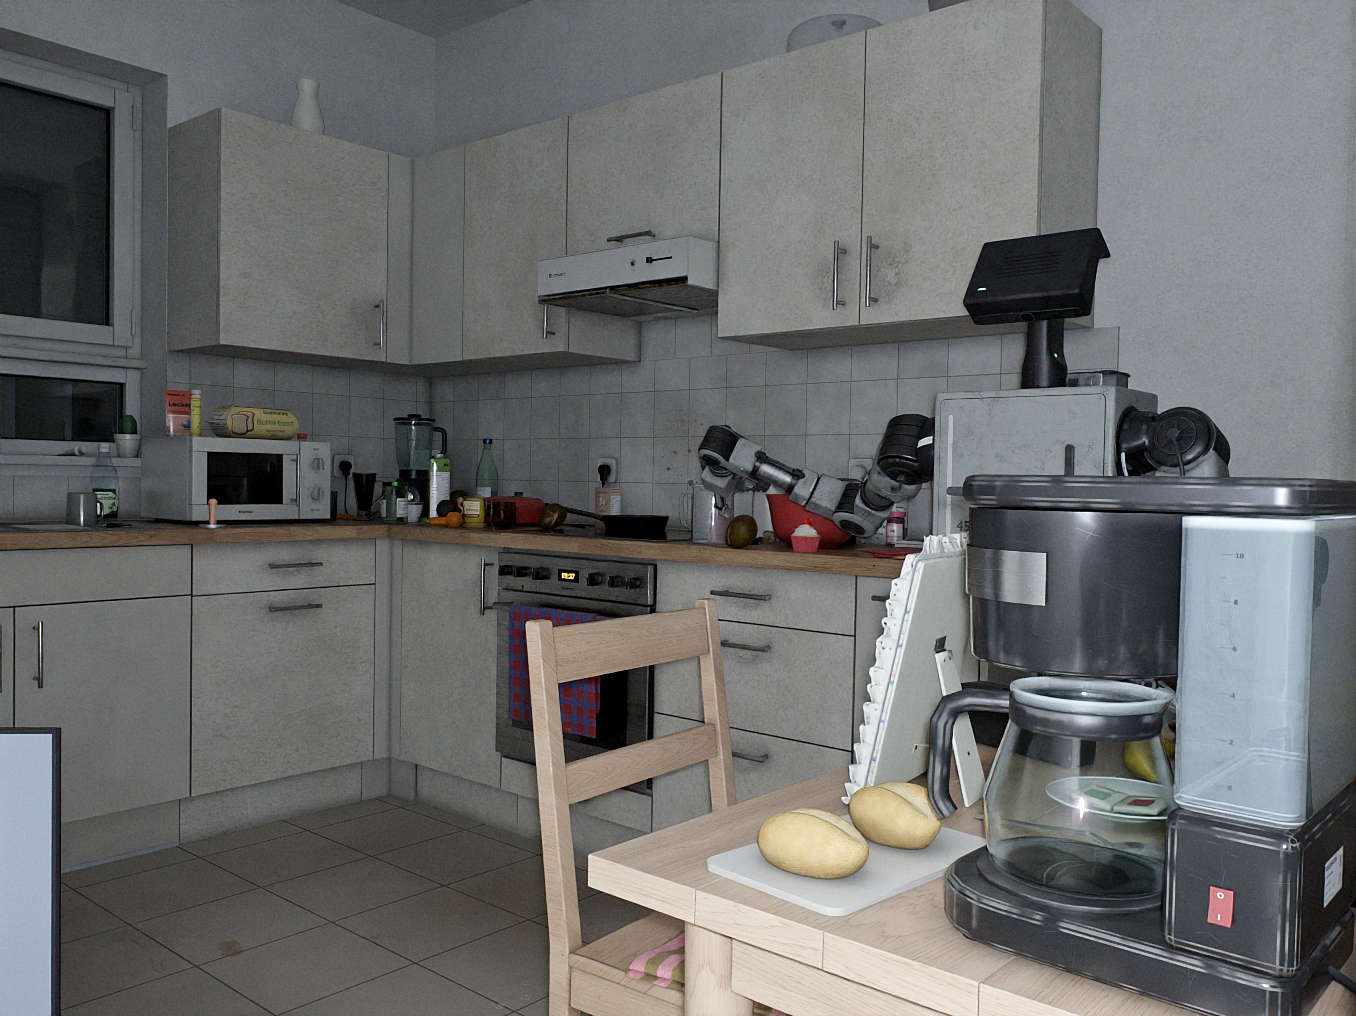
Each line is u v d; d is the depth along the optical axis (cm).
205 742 317.6
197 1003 224.7
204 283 346.3
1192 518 67.4
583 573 301.7
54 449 354.9
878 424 310.5
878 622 245.2
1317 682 65.6
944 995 73.9
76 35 339.7
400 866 305.4
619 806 297.1
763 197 292.9
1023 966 74.9
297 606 333.4
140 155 372.2
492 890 289.0
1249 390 249.6
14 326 343.1
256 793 337.0
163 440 341.1
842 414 318.1
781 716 262.4
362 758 357.2
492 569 330.1
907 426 187.7
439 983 235.5
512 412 410.5
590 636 156.5
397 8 411.4
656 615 168.9
